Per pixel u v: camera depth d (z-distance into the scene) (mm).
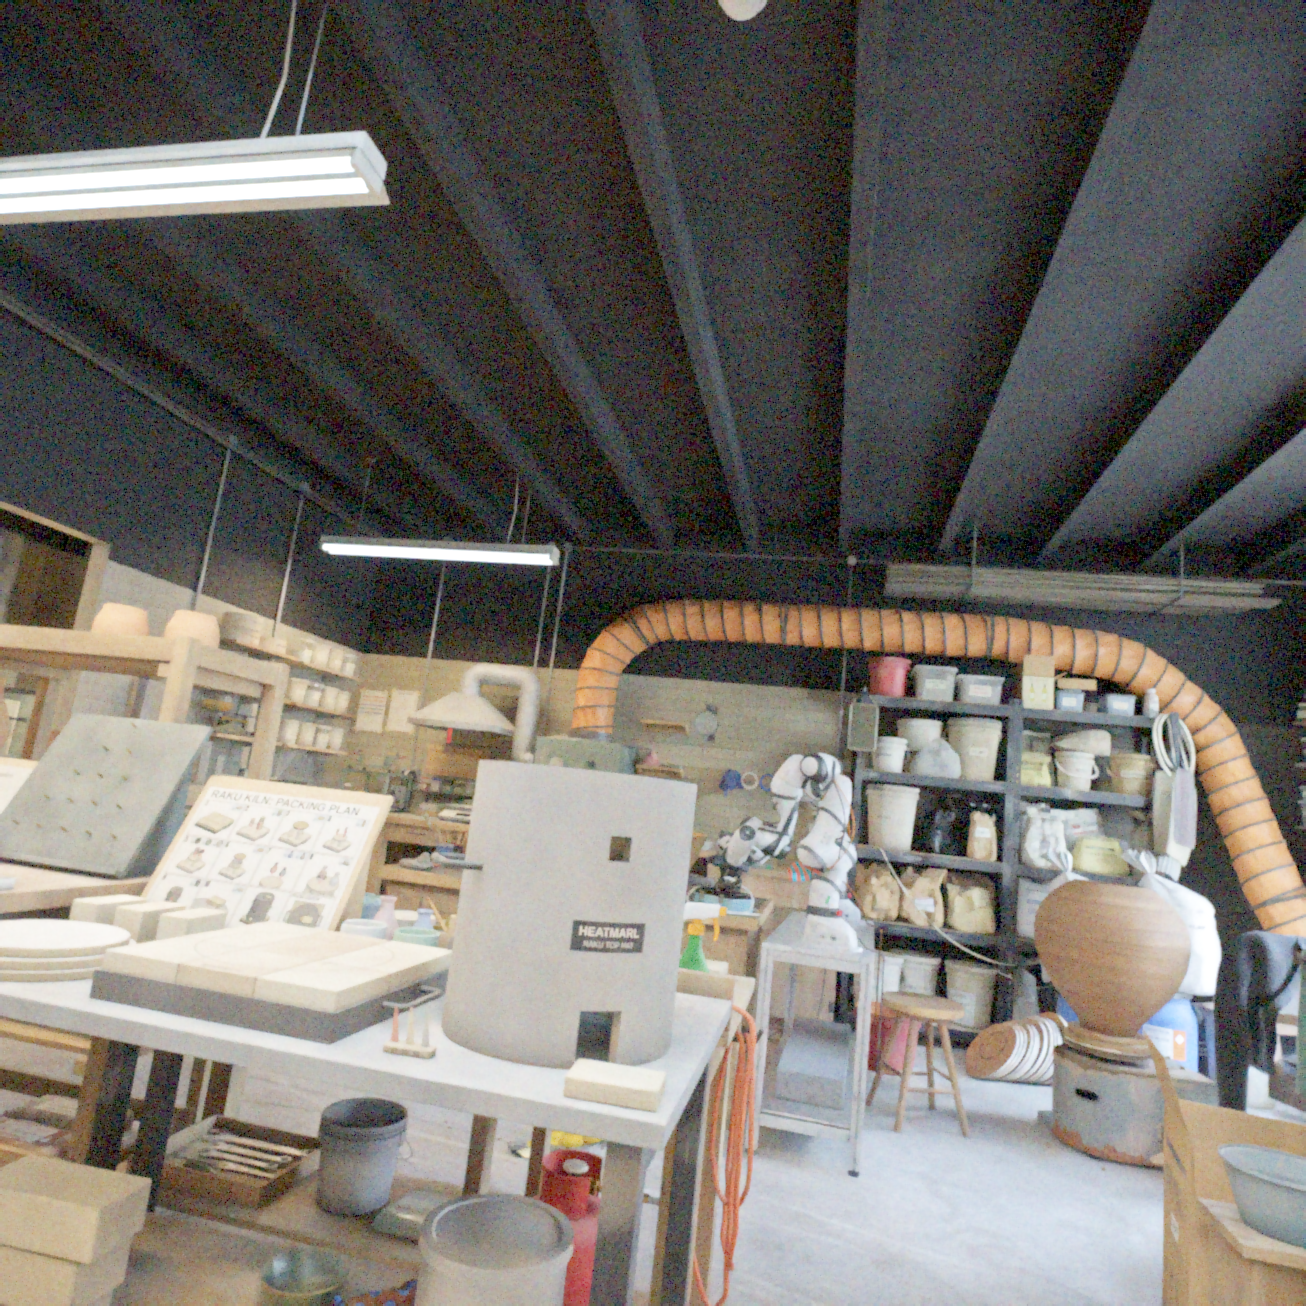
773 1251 2276
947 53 2131
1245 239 2645
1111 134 2137
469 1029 1143
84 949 1276
